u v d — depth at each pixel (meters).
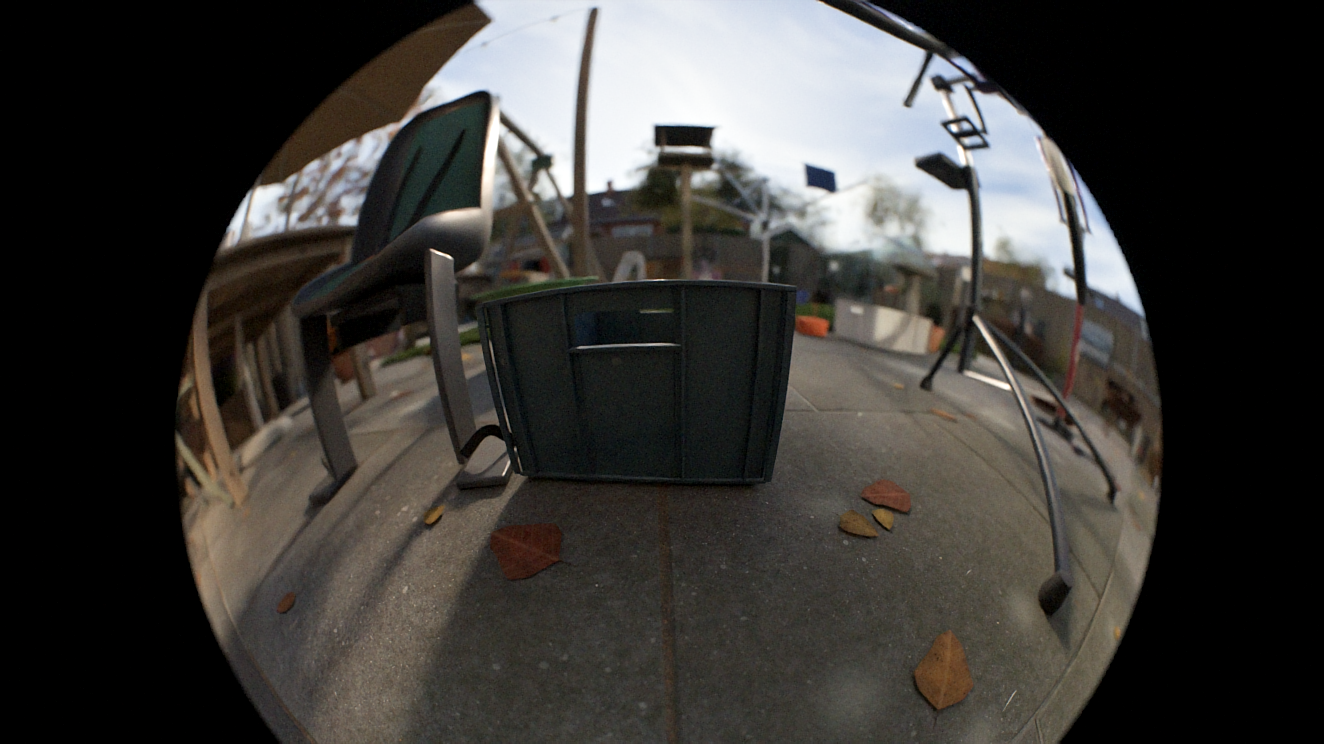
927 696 0.103
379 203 0.287
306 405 1.016
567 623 0.194
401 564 0.217
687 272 1.909
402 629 0.156
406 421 0.555
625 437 0.312
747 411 0.288
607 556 0.255
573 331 0.259
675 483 0.345
